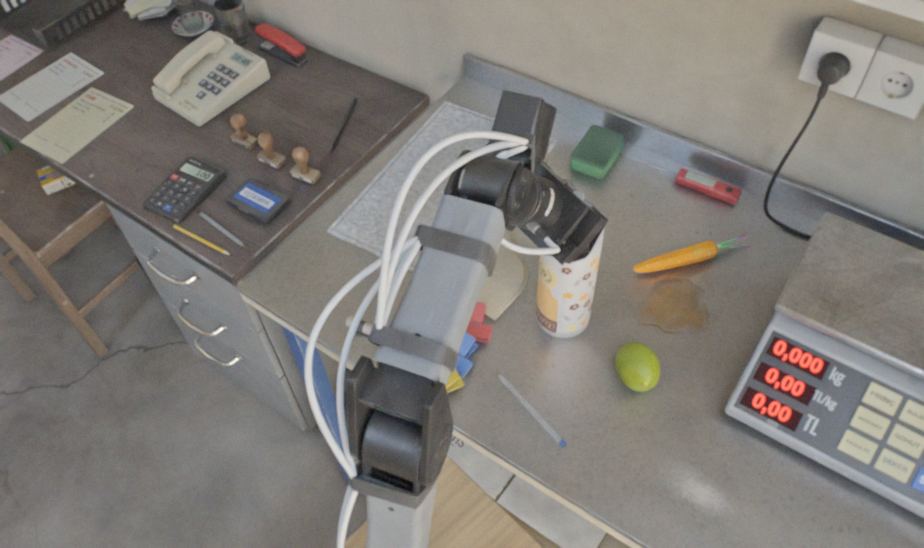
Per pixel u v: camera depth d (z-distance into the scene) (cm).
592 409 102.2
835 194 117.5
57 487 189.5
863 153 109.8
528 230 86.7
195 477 189.5
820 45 98.3
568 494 94.9
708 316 110.6
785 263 115.9
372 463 67.0
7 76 176.8
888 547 88.1
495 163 69.5
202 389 205.8
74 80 173.9
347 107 161.4
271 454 192.4
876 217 114.2
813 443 93.4
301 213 142.7
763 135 118.4
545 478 96.4
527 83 140.5
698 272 115.8
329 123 158.4
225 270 134.6
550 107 77.2
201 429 198.0
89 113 165.6
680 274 115.8
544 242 85.4
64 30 182.0
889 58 93.8
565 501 96.2
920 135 102.6
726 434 98.7
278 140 156.0
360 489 68.4
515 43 137.4
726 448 97.5
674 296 113.2
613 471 96.5
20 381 210.5
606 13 120.9
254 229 140.5
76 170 153.9
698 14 111.1
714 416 100.4
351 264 120.8
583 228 85.0
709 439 98.4
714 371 104.8
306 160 143.9
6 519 184.6
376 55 164.4
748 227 120.9
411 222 64.3
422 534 72.4
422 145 137.1
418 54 155.8
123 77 173.4
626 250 119.4
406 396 63.0
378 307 63.2
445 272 66.4
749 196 125.1
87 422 201.1
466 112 142.2
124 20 188.9
